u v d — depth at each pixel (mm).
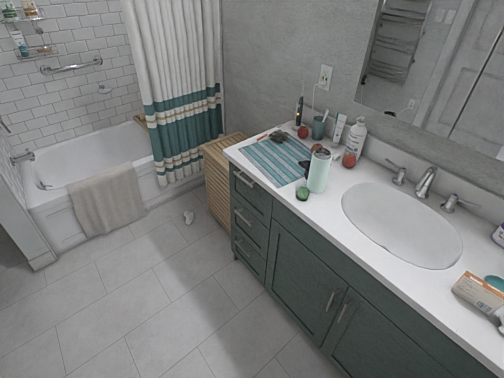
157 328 1498
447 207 998
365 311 952
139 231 2038
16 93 1863
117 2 2003
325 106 1392
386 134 1184
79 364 1349
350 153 1201
